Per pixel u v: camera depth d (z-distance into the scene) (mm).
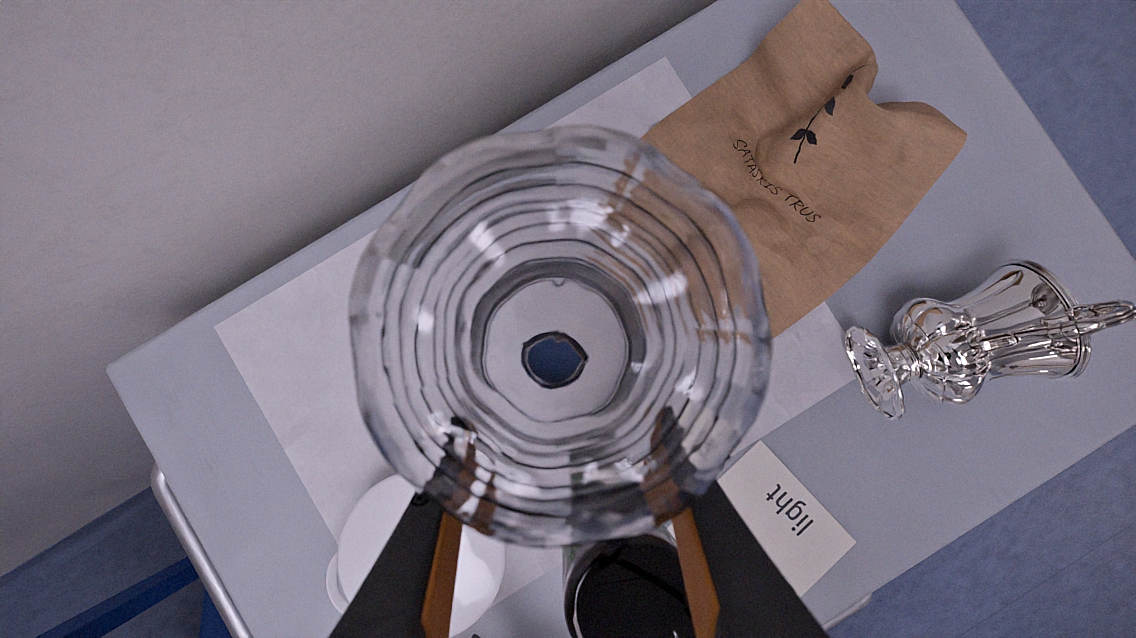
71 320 502
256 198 489
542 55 540
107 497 1213
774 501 478
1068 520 1432
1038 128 501
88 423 754
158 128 357
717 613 100
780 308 482
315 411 488
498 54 496
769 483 479
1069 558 1425
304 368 490
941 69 506
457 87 507
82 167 351
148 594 1062
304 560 479
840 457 483
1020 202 497
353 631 96
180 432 487
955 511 479
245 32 327
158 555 1439
